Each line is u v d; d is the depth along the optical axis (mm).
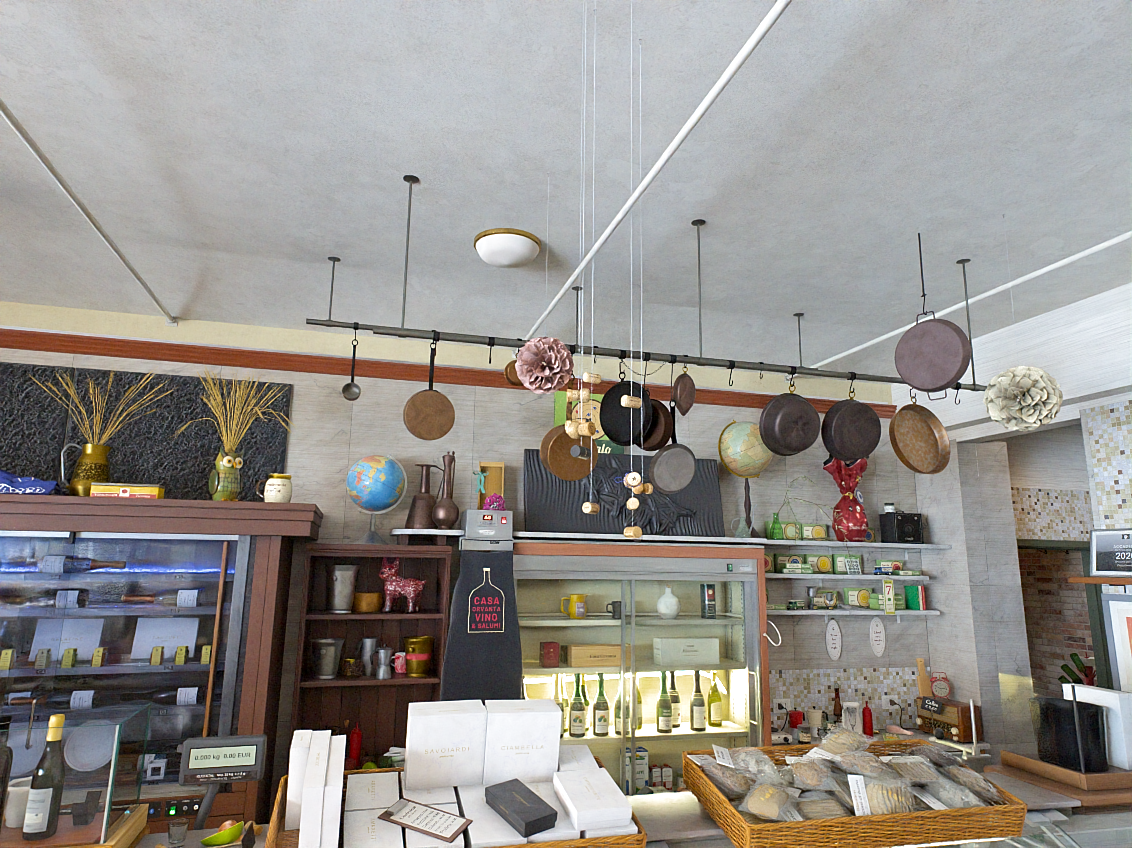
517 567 3780
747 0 1830
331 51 2035
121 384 3789
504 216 2974
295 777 1899
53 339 3733
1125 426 3695
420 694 3919
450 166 2607
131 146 2524
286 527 3248
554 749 2059
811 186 2709
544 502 4076
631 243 3205
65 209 2991
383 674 3568
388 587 3713
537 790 2010
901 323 4202
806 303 3903
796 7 1851
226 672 3136
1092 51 2003
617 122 2334
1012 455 5318
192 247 3326
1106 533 3736
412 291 3770
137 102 2282
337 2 1858
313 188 2779
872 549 4862
